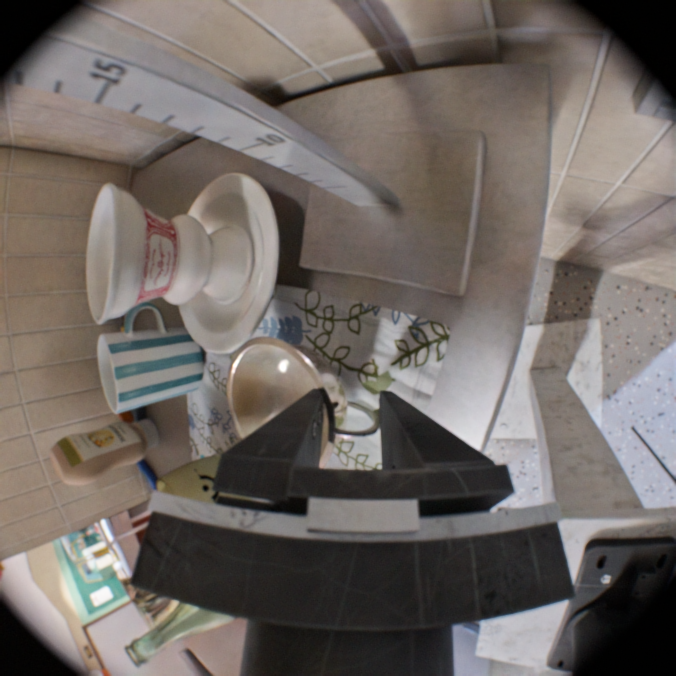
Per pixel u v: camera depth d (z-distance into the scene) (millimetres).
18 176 263
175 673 1571
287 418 99
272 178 210
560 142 181
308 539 51
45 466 386
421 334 158
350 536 51
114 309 144
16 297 312
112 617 1900
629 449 604
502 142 116
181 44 134
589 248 468
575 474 264
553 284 725
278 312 221
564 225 394
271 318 226
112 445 346
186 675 1586
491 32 99
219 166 250
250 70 172
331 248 173
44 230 325
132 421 437
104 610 3492
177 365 266
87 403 454
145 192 371
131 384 225
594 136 151
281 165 100
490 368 138
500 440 870
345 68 164
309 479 56
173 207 313
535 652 152
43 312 357
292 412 108
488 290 135
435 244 136
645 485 562
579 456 295
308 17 114
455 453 67
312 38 133
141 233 140
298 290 207
